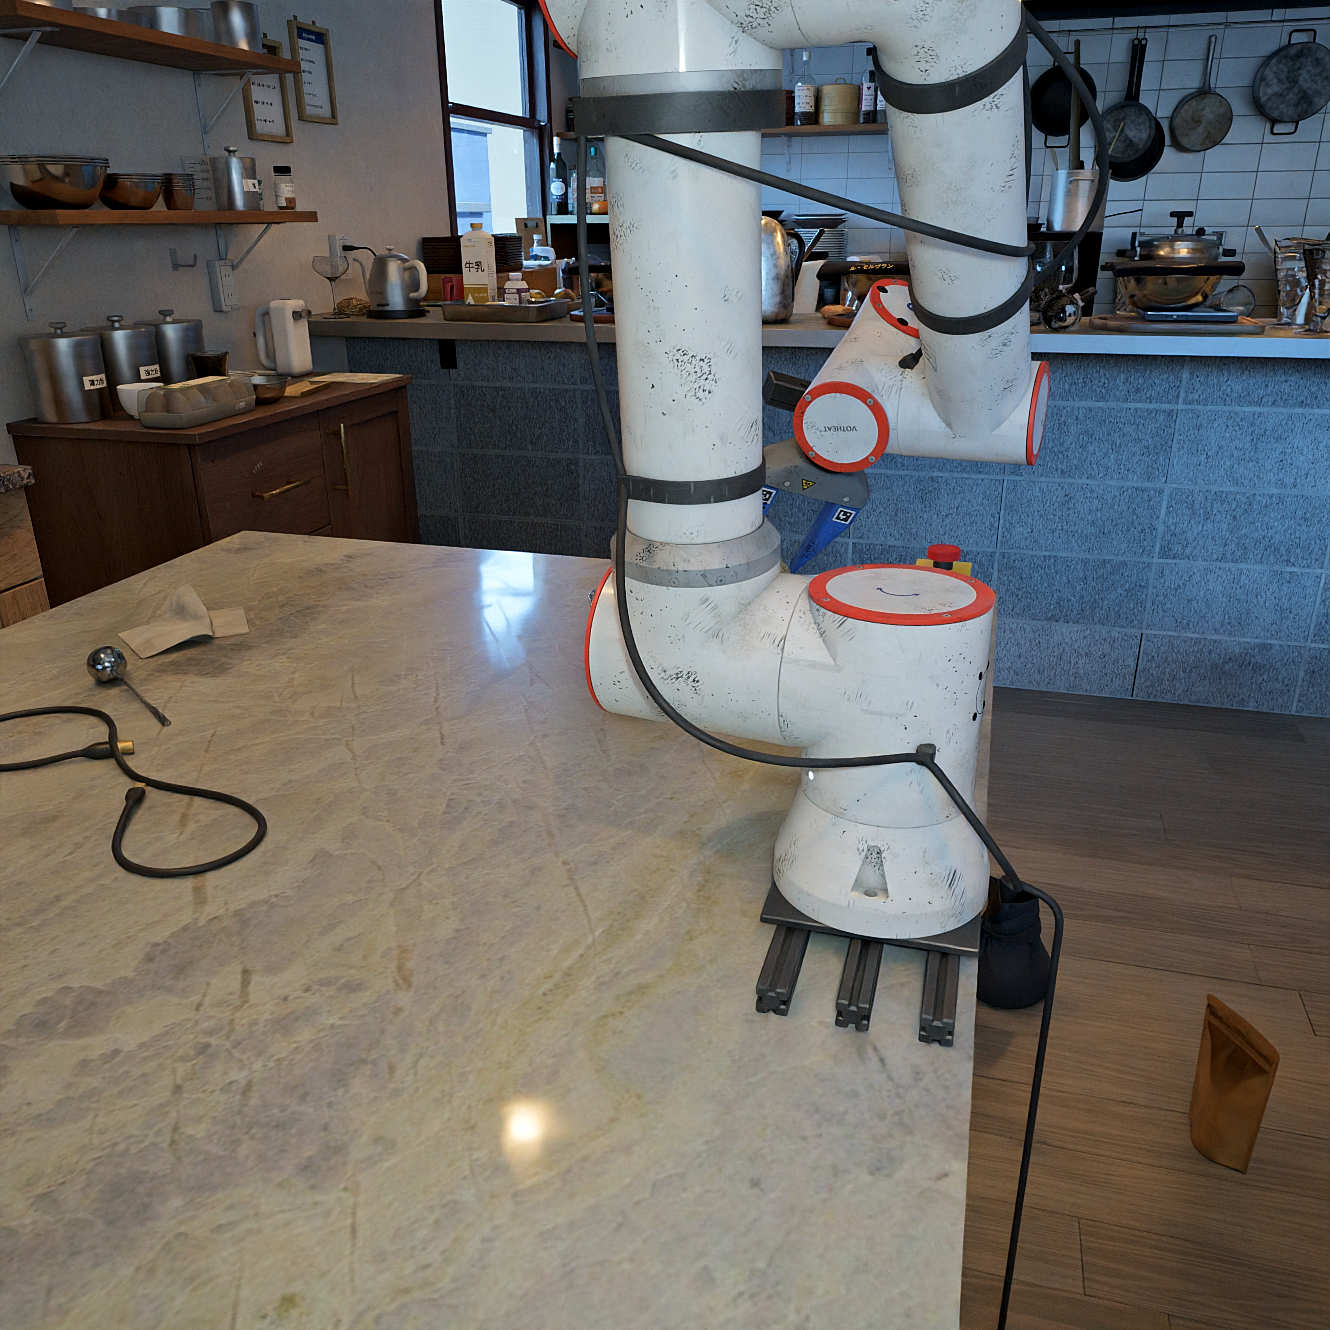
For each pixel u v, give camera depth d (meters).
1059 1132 1.644
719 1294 0.514
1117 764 2.739
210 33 2.679
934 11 0.555
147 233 2.540
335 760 1.024
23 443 2.232
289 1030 0.683
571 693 1.164
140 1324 0.503
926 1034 0.666
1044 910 2.166
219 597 1.468
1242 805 2.546
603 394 0.683
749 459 0.703
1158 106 4.408
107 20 2.091
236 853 0.863
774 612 0.717
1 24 1.994
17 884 0.836
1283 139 4.337
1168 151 4.452
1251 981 1.963
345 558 1.633
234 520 2.254
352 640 1.315
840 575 0.743
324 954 0.754
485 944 0.763
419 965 0.742
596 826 0.910
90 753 1.022
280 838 0.895
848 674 0.687
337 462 2.612
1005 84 0.606
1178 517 2.905
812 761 0.658
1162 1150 1.612
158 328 2.431
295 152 3.040
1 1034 0.682
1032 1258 1.446
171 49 2.293
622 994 0.713
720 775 0.991
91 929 0.782
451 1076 0.646
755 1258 0.532
